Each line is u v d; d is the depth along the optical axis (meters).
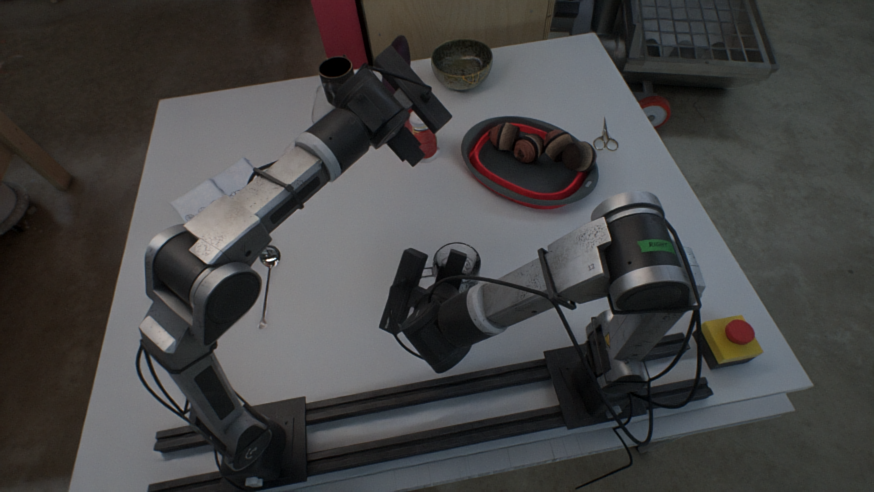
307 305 0.884
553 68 1.223
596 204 0.976
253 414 0.634
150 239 0.990
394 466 0.724
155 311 0.433
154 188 1.069
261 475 0.647
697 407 0.747
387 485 0.712
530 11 1.360
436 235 0.955
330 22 1.324
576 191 0.953
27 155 1.909
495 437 0.712
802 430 1.400
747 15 2.100
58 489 1.423
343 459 0.705
